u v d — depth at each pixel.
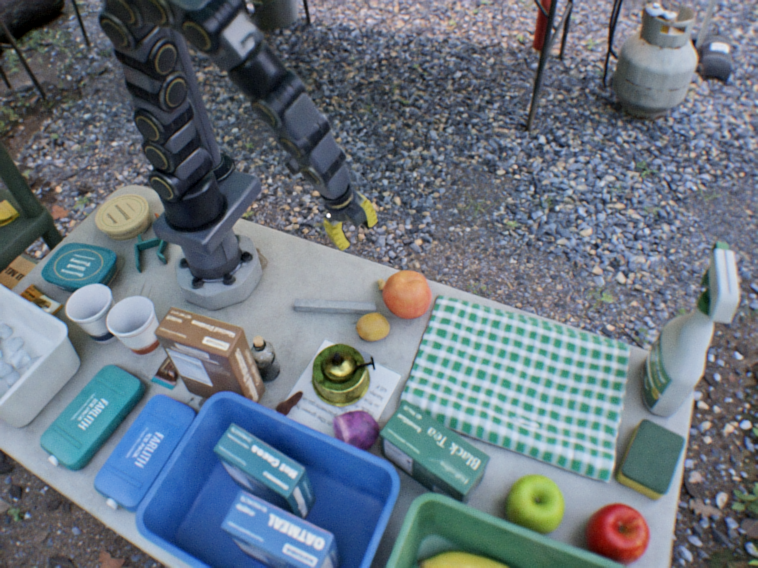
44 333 1.039
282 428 0.783
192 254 0.993
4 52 3.681
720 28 2.803
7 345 1.058
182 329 0.807
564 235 2.015
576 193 2.141
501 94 2.635
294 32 3.342
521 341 0.920
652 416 0.810
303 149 0.662
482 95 2.657
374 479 0.746
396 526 0.761
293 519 0.650
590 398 0.838
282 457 0.716
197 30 0.576
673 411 0.790
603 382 0.851
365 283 1.051
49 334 1.022
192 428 0.780
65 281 1.099
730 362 1.591
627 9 3.029
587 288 1.848
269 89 0.622
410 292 0.936
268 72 0.610
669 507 0.720
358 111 2.709
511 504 0.714
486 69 2.806
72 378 0.994
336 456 0.756
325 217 0.810
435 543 0.736
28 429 0.935
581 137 2.367
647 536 0.651
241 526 0.652
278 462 0.713
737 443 1.437
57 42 3.593
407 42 3.082
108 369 0.959
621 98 2.361
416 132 2.540
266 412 0.781
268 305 1.046
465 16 3.187
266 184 2.426
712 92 2.458
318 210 2.273
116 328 0.977
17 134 2.968
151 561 1.449
